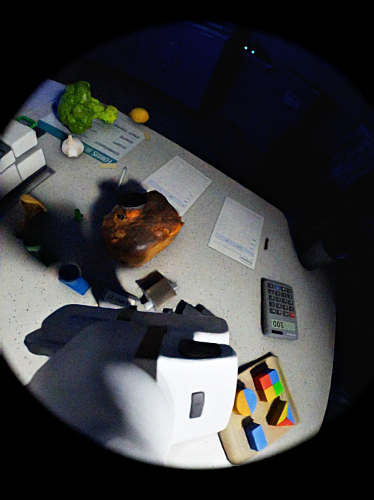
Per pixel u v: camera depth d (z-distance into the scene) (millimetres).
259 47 1749
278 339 469
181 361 115
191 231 524
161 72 1882
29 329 304
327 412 764
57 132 515
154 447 66
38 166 420
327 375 469
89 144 536
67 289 358
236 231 580
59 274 303
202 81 1824
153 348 109
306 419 395
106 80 1988
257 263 555
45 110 538
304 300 556
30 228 379
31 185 417
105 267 404
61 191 442
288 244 640
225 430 323
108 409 67
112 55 1865
